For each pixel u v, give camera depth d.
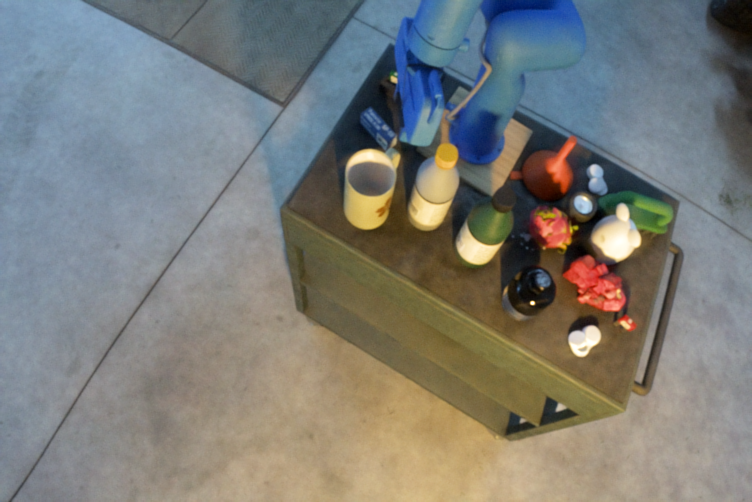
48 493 1.451
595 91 2.275
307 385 1.661
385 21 2.303
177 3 2.216
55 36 2.103
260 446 1.577
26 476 1.462
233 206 1.878
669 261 1.979
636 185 1.113
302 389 1.655
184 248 1.797
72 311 1.671
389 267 0.983
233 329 1.706
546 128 1.146
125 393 1.593
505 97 0.912
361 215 0.956
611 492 1.625
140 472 1.511
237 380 1.645
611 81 2.311
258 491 1.529
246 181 1.922
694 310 1.909
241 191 1.904
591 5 2.501
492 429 1.501
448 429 1.654
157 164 1.912
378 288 1.071
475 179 1.061
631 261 1.038
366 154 0.938
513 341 0.952
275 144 1.997
